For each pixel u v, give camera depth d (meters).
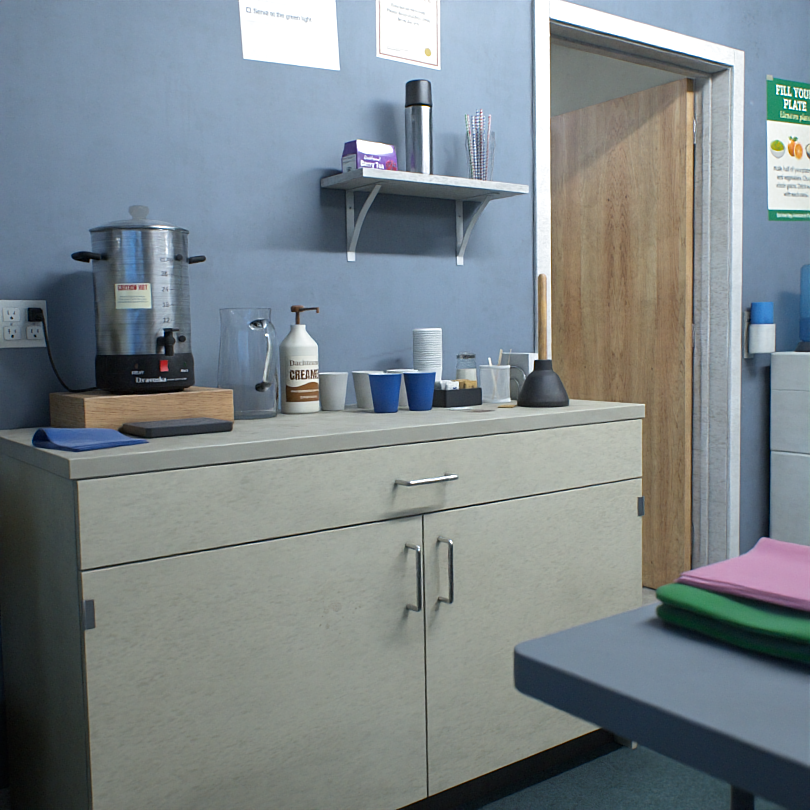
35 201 1.988
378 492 1.833
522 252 2.847
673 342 3.647
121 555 1.528
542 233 2.872
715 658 0.961
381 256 2.533
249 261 2.297
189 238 2.200
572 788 2.182
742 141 3.466
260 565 1.684
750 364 3.600
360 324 2.504
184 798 1.619
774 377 3.587
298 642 1.741
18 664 1.867
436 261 2.648
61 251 2.025
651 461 3.776
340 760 1.813
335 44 2.411
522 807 2.100
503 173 2.783
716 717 0.817
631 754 2.350
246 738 1.686
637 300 3.785
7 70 1.941
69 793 1.621
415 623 1.907
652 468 3.774
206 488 1.613
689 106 3.537
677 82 3.557
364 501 1.814
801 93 3.710
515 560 2.068
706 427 3.585
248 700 1.684
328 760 1.796
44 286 2.008
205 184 2.217
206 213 2.222
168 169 2.160
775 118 3.612
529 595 2.101
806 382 3.483
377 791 1.871
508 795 2.155
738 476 3.565
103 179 2.071
